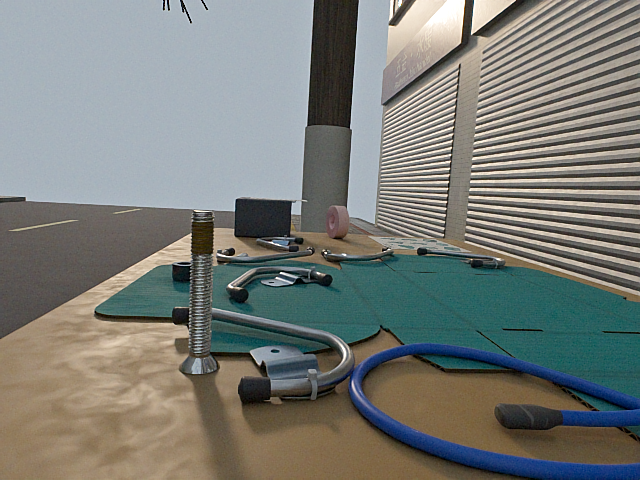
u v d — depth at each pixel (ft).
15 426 0.602
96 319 1.068
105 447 0.567
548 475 0.541
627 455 0.615
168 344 0.933
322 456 0.574
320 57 7.118
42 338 0.927
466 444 0.620
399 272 1.870
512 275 1.972
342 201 7.501
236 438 0.603
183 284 1.434
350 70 7.265
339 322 1.122
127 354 0.868
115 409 0.661
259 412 0.675
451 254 2.379
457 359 0.912
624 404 0.728
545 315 1.300
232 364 0.848
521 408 0.664
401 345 1.006
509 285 1.718
